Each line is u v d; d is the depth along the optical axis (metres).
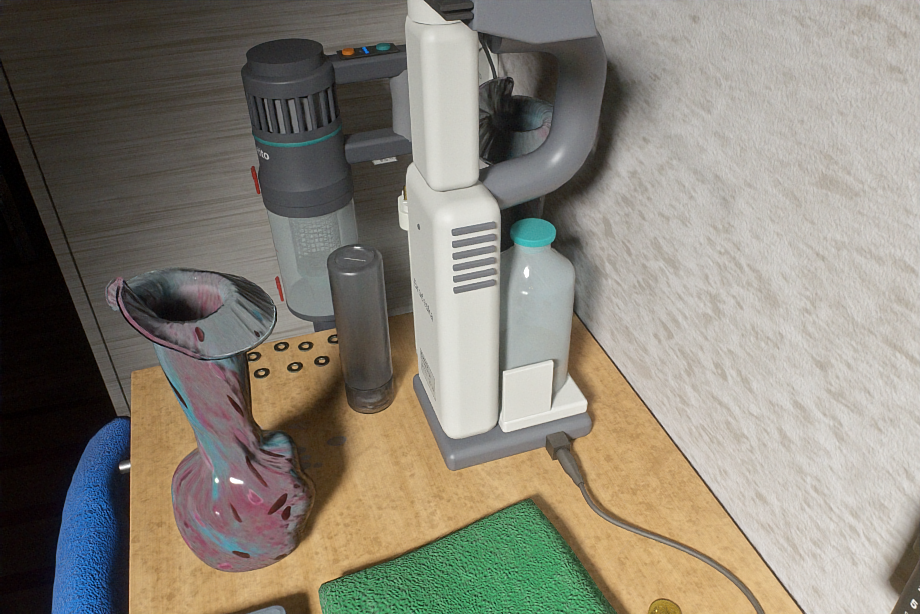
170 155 0.965
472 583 0.454
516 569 0.461
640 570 0.484
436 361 0.516
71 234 0.981
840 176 0.368
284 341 0.674
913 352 0.348
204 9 0.884
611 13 0.540
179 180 0.986
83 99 0.897
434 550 0.479
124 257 1.021
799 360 0.424
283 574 0.487
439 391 0.527
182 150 0.966
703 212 0.483
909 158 0.329
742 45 0.416
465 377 0.511
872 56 0.336
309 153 0.759
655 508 0.522
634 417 0.591
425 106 0.420
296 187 0.774
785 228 0.413
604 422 0.588
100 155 0.938
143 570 0.492
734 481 0.512
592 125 0.465
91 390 1.943
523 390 0.535
